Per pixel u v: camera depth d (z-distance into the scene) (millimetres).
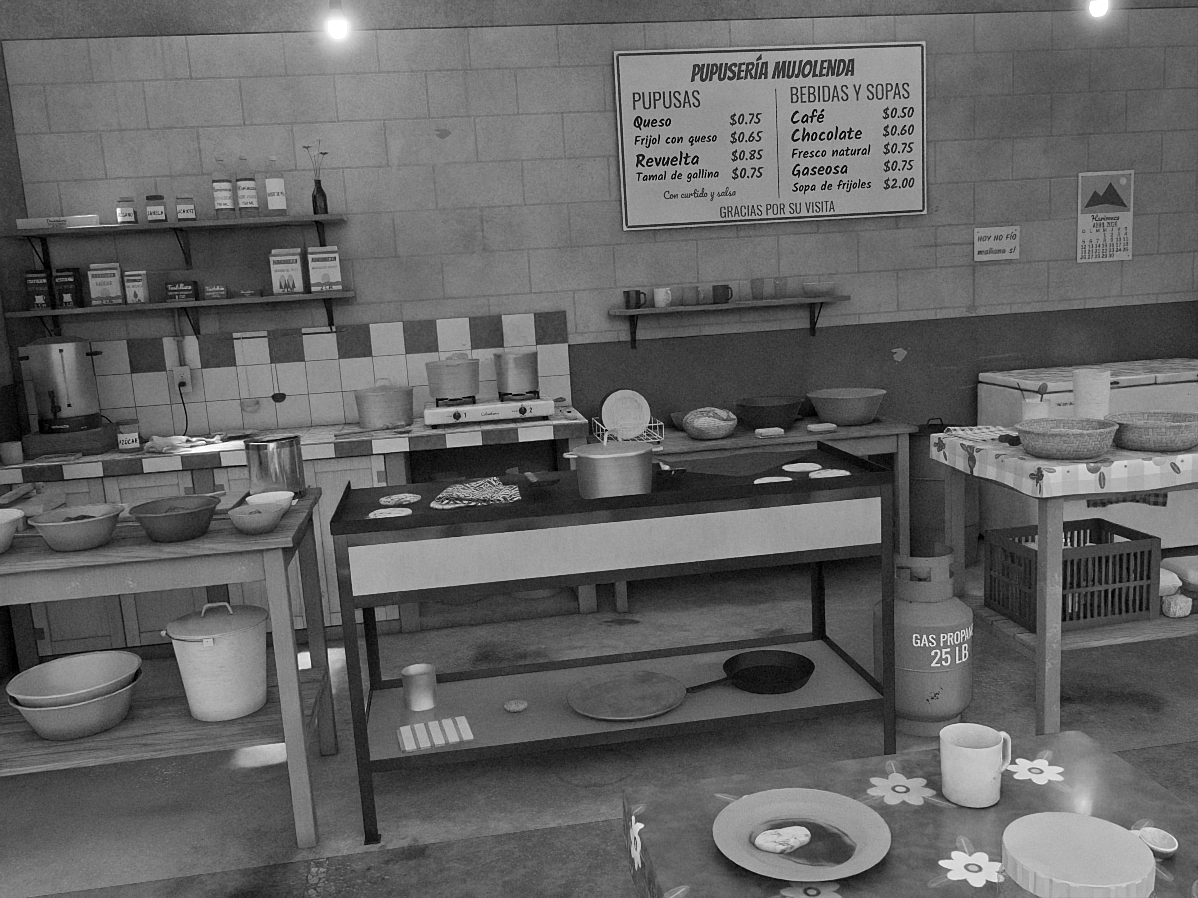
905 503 4700
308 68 4564
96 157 4495
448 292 4808
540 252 4841
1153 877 880
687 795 1455
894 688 2959
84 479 4197
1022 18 5002
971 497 4877
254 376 4730
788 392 5129
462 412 4442
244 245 4642
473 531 2704
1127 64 5117
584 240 4862
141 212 4557
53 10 4380
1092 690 3486
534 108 4733
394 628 4493
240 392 4732
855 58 4899
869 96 4937
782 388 5121
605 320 4937
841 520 2853
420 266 4770
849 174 4983
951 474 3519
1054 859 898
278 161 4607
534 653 4153
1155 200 5254
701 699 3100
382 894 2562
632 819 1411
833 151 4954
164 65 4477
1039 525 3009
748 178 4914
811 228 5013
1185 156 5240
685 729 2883
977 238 5141
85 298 4579
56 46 4403
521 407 4467
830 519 2848
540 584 2754
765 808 1383
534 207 4804
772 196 4945
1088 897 862
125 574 2620
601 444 2870
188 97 4511
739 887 1231
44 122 4443
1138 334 5358
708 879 1251
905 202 5047
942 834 1317
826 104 4913
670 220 4892
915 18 4926
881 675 3263
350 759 3312
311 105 4590
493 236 4797
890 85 4944
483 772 3168
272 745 3451
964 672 3185
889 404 5217
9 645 4324
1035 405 3472
